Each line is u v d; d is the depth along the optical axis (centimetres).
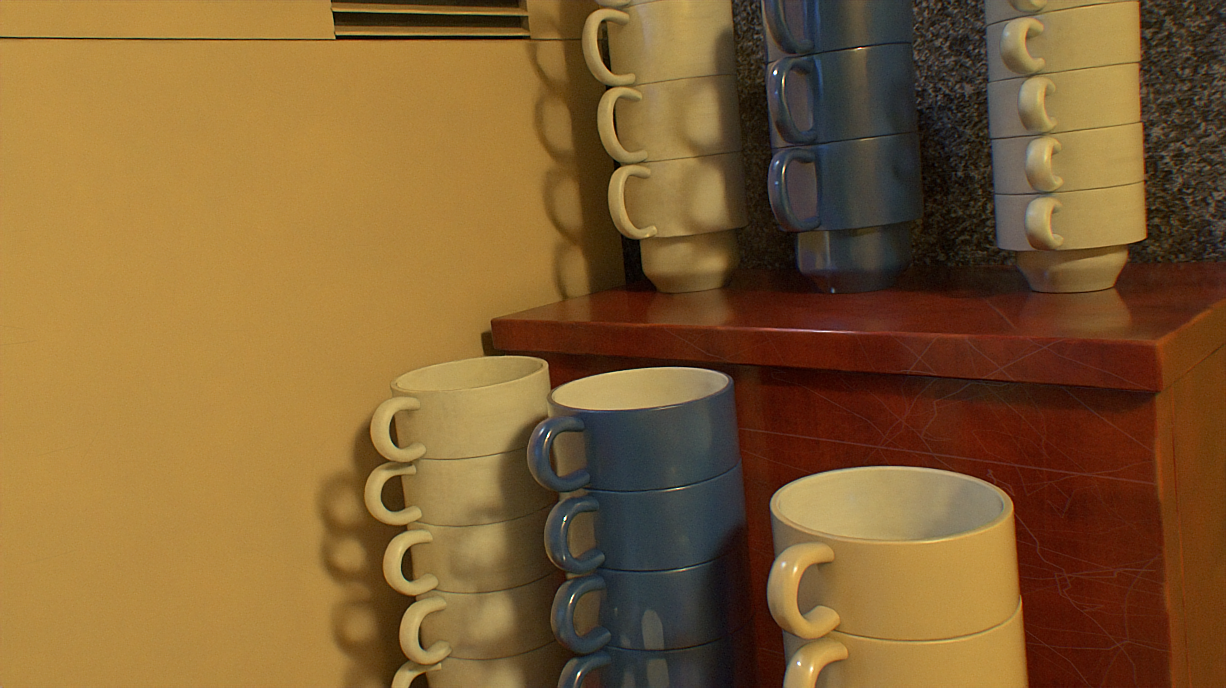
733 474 45.4
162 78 52.7
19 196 48.0
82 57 50.0
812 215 58.1
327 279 59.6
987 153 63.0
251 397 56.2
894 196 57.0
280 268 57.4
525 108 70.6
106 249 50.8
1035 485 44.4
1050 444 43.7
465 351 66.9
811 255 59.6
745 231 75.8
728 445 45.1
